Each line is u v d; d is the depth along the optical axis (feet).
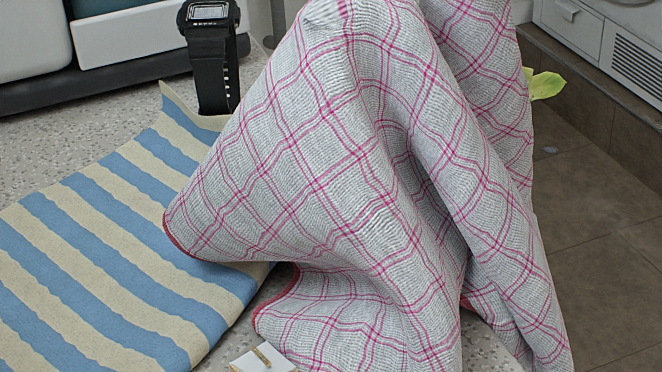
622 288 6.004
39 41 2.243
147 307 1.747
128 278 1.820
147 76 2.408
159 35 2.360
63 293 1.800
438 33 1.594
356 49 1.415
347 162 1.400
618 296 5.947
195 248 1.699
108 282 1.815
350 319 1.577
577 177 7.006
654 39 6.513
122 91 2.440
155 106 2.368
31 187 2.105
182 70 2.442
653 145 6.663
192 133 2.172
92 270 1.847
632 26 6.697
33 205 2.034
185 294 1.758
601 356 5.541
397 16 1.413
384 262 1.414
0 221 2.001
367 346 1.543
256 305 1.752
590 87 7.189
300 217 1.462
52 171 2.153
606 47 7.062
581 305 5.898
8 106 2.299
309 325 1.595
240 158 1.512
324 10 1.387
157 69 2.408
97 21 2.275
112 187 2.075
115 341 1.676
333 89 1.395
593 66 7.362
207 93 2.062
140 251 1.885
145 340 1.645
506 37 1.578
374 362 1.532
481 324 1.681
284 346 1.597
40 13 2.207
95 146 2.230
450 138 1.465
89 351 1.665
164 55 2.401
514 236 1.559
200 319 1.671
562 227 6.537
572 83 7.403
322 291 1.716
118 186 2.077
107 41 2.312
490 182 1.515
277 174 1.466
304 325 1.599
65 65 2.320
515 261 1.575
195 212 1.634
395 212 1.421
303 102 1.416
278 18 6.679
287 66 1.441
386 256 1.412
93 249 1.901
